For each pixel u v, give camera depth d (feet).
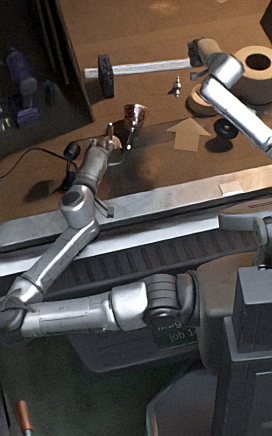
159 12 11.551
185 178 9.994
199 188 9.918
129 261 9.680
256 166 10.095
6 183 9.950
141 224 9.817
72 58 10.094
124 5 11.628
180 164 10.107
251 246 9.798
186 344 9.773
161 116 10.517
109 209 9.138
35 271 8.878
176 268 9.668
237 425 8.381
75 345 9.773
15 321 8.485
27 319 8.517
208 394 9.884
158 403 9.822
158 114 10.535
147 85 10.802
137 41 11.237
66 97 10.688
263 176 10.017
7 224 9.635
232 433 8.476
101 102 10.642
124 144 10.286
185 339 9.799
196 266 9.721
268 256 7.807
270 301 7.194
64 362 11.096
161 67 10.926
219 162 10.126
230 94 9.404
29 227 9.614
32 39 11.261
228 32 11.342
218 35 11.308
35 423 10.627
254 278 7.314
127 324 8.327
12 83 10.822
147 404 10.777
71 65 10.995
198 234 9.883
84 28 11.375
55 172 10.039
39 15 10.283
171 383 9.964
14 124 10.329
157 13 11.540
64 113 10.542
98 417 10.678
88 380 10.957
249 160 10.143
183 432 9.626
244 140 10.313
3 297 8.681
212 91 9.390
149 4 11.640
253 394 8.015
